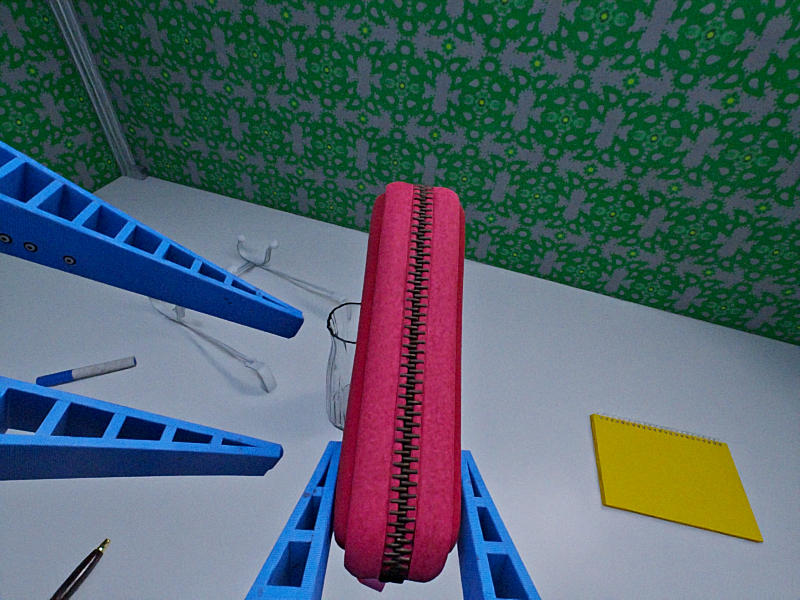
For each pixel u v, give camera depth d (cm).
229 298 14.8
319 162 86.2
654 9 55.3
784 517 57.8
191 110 86.6
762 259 73.6
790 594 51.0
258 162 90.7
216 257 84.1
